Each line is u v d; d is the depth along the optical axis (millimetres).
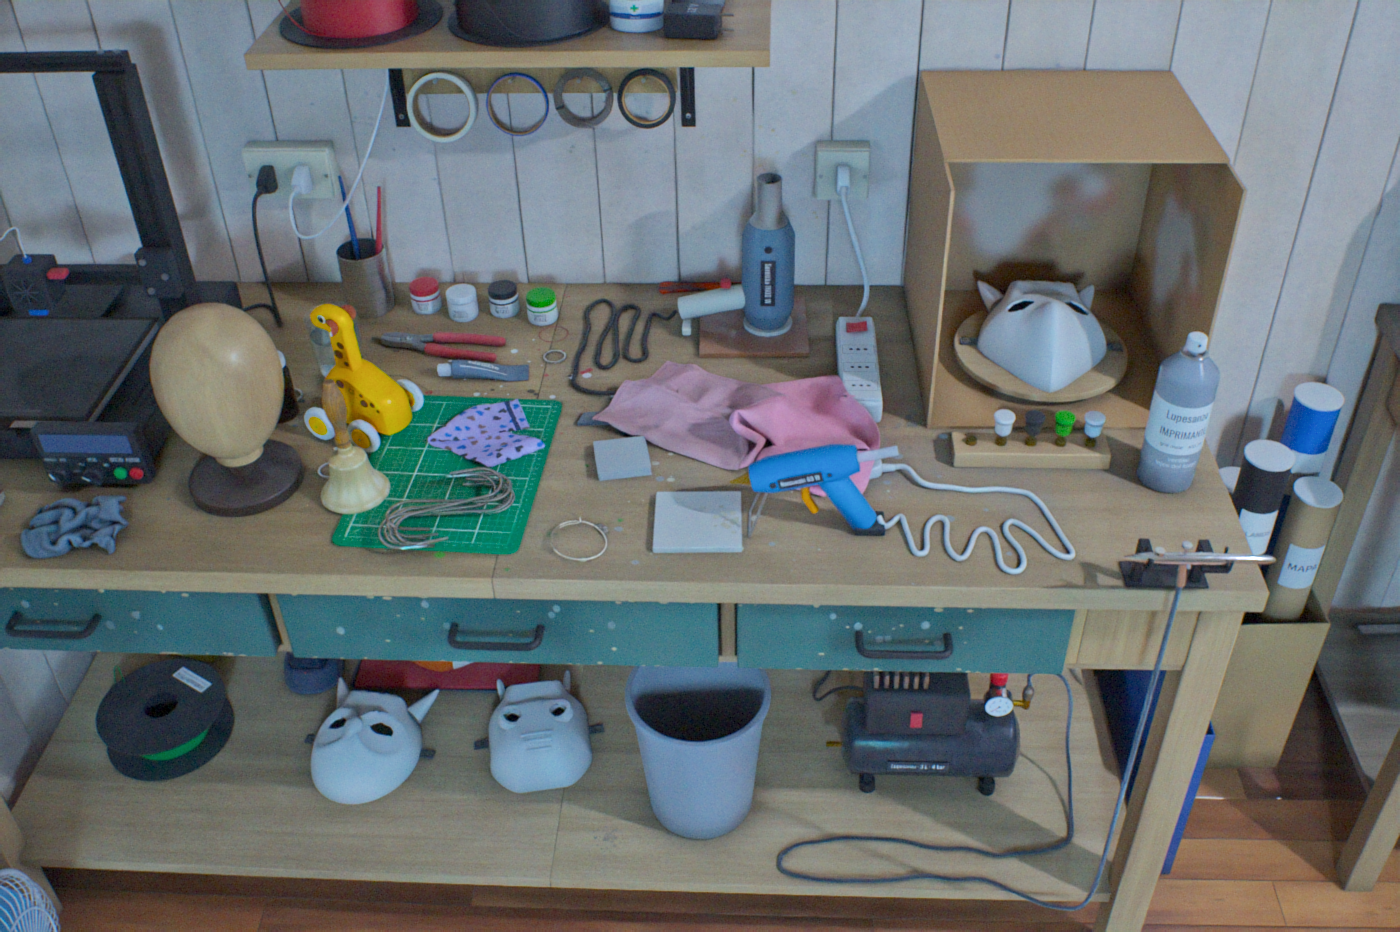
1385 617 2275
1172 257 1730
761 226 1759
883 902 2060
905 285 1928
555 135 1852
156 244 1682
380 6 1574
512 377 1792
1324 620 2055
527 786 2026
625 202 1910
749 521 1548
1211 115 1787
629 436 1686
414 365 1824
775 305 1817
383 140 1868
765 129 1832
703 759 1817
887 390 1755
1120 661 1559
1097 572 1471
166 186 1665
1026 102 1663
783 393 1738
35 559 1521
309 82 1820
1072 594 1454
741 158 1860
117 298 1848
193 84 1828
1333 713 2130
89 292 1878
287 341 1879
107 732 2053
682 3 1573
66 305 1851
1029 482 1598
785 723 2129
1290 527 1980
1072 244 1896
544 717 2051
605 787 2035
